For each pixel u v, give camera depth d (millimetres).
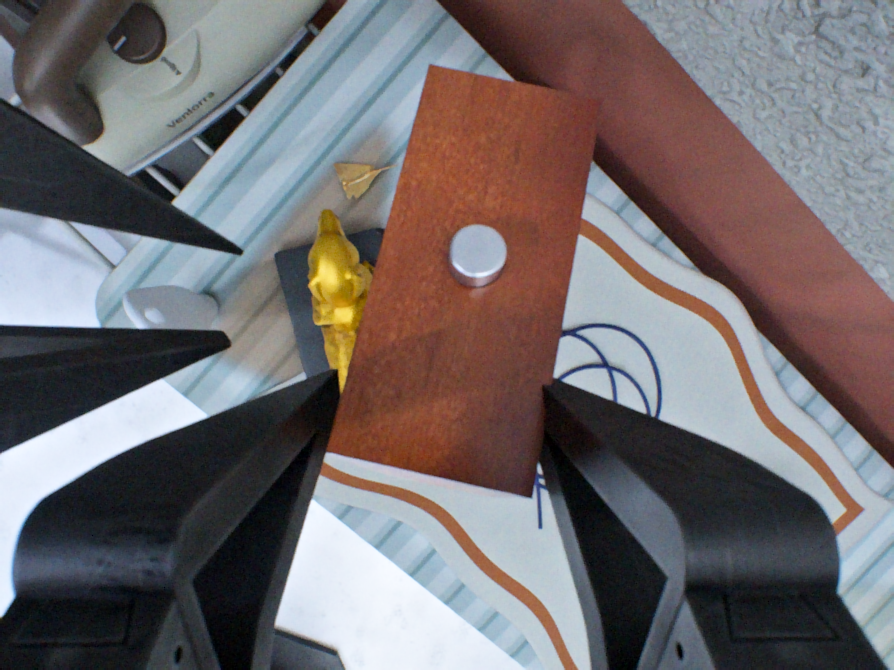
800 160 326
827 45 253
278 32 413
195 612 75
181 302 380
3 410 111
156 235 123
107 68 376
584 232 465
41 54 315
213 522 79
